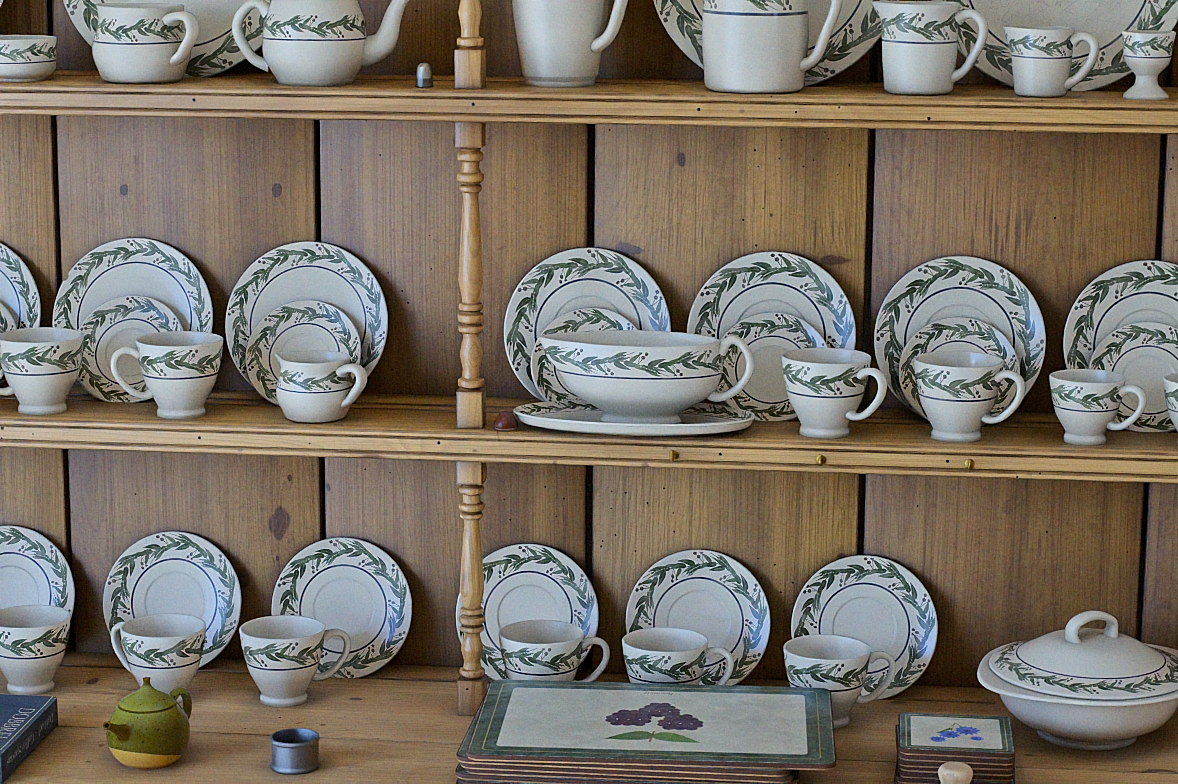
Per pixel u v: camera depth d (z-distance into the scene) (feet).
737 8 7.784
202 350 8.217
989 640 8.655
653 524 8.702
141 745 7.795
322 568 8.844
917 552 8.621
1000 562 8.597
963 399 7.951
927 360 8.153
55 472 8.900
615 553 8.737
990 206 8.364
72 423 8.270
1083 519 8.537
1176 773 7.885
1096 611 8.154
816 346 8.423
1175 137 8.255
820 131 8.376
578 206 8.513
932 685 8.708
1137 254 8.343
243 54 8.106
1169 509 8.499
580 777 7.538
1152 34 7.686
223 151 8.607
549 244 8.549
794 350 8.190
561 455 8.116
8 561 8.965
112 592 8.892
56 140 8.798
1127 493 8.503
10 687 8.574
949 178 8.360
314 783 7.749
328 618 8.837
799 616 8.640
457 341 8.650
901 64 7.811
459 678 8.376
